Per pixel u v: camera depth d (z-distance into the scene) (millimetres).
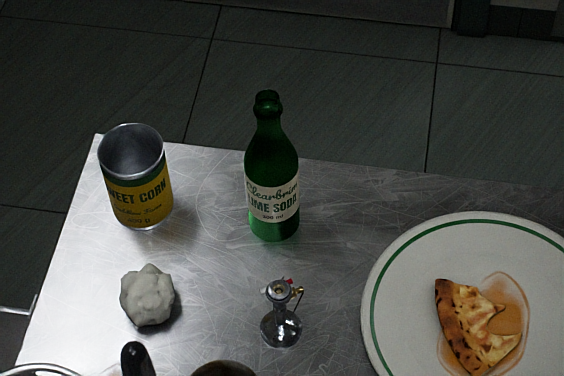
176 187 1258
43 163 2382
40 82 2528
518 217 1196
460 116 2433
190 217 1232
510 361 1107
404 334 1128
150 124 2442
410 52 2557
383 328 1124
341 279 1177
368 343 1107
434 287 1162
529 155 2362
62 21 2648
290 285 1078
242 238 1212
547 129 2404
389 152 2376
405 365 1102
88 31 2624
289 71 2529
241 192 1251
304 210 1233
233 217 1230
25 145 2415
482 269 1174
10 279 2203
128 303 1120
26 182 2352
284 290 1069
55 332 1146
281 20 2631
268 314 1138
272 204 1141
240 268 1189
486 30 2573
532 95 2466
